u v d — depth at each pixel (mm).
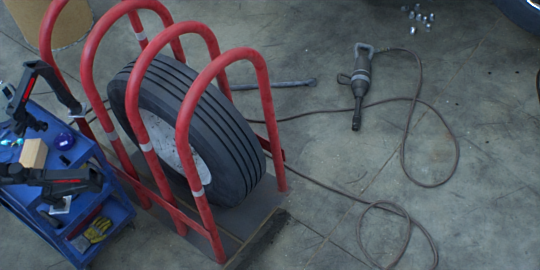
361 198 3697
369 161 3858
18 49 4817
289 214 3620
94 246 3569
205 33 2896
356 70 4162
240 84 4350
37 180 2679
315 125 4068
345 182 3789
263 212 3723
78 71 4603
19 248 3771
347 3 4711
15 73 4665
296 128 4071
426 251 3468
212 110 3055
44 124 3230
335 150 3935
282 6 4771
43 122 3105
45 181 2684
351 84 4146
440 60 4276
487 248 3439
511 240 3451
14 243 3795
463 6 4556
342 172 3833
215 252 3451
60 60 4693
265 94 3005
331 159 3898
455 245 3470
